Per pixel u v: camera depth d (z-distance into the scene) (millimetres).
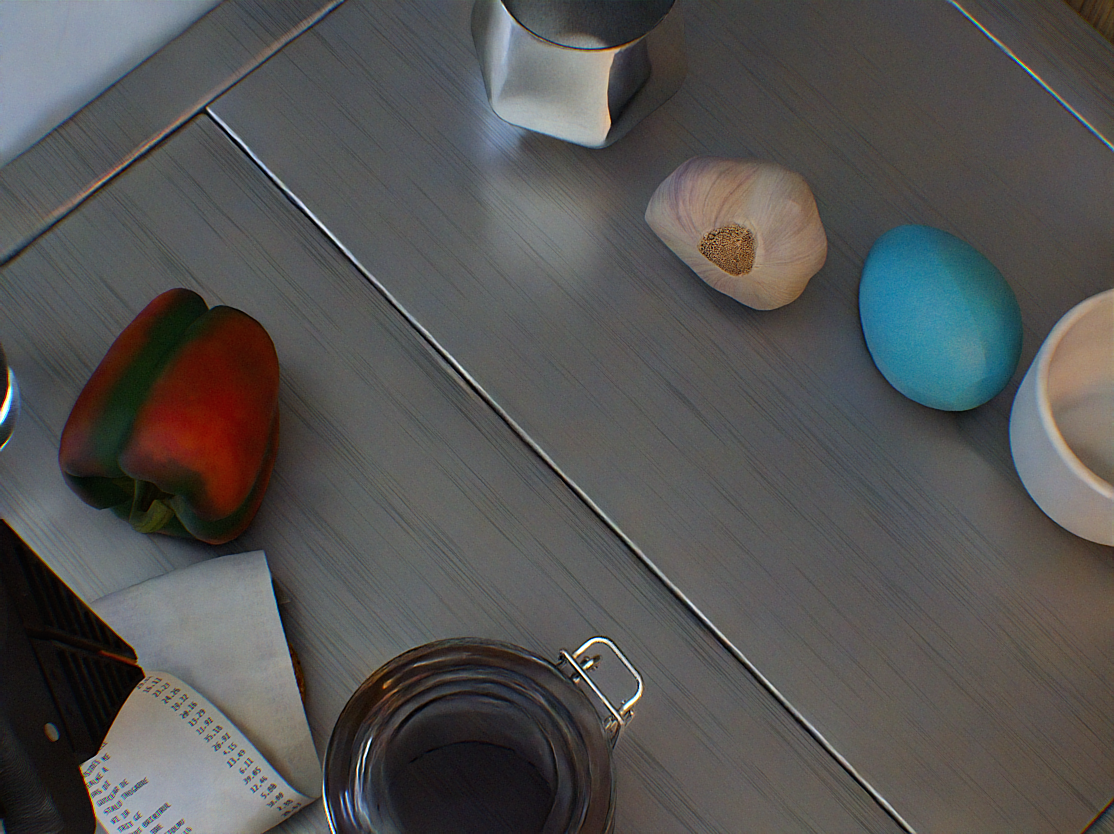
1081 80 942
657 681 838
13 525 848
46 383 869
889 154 924
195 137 912
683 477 868
